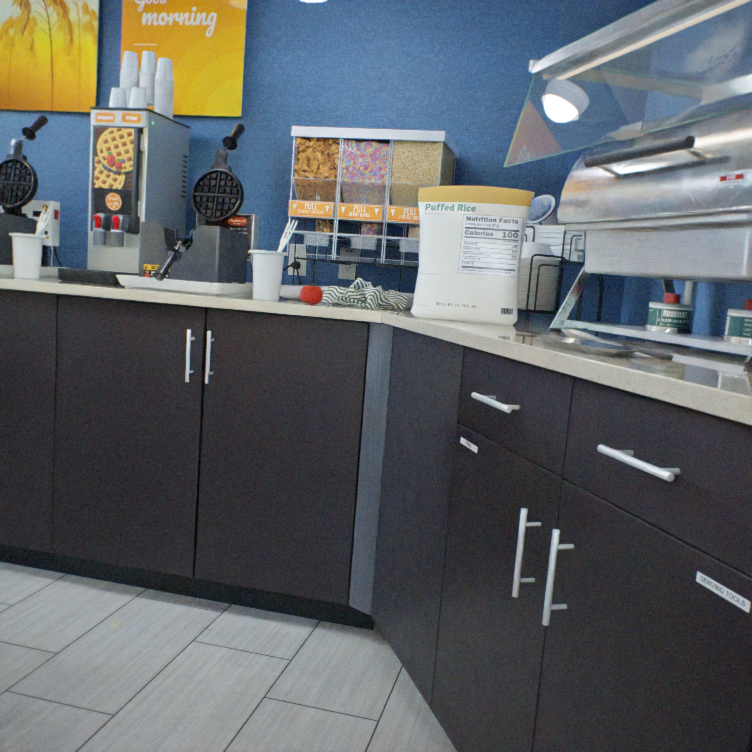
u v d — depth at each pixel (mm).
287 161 2852
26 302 2372
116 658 2046
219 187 2613
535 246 2079
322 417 2186
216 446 2274
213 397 2259
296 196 2554
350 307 2198
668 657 969
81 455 2386
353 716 1862
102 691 1887
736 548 866
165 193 2749
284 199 2871
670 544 973
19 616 2238
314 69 2789
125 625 2232
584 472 1165
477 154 2687
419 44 2692
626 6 2376
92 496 2394
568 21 2420
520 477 1358
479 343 1480
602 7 2393
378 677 2051
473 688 1513
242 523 2282
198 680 1969
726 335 1414
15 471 2450
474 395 1466
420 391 1854
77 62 2978
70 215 3088
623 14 2381
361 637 2269
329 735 1778
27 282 2334
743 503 859
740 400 834
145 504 2352
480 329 1634
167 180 2753
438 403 1740
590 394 1157
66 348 2357
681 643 947
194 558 2343
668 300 1611
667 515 980
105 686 1909
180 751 1679
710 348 1400
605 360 1122
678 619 954
